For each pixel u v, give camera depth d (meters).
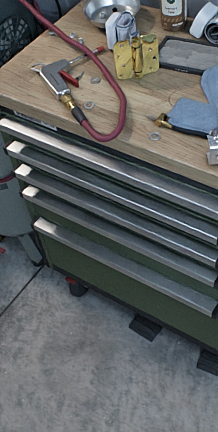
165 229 1.287
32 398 1.765
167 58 1.282
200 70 1.236
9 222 1.927
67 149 1.244
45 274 2.071
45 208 1.592
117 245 1.500
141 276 1.483
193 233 1.185
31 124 1.311
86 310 1.954
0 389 1.795
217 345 1.588
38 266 2.093
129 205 1.253
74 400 1.748
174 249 1.348
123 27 1.268
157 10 1.438
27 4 1.418
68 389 1.773
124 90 1.236
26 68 1.327
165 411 1.697
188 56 1.280
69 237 1.594
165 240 1.272
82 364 1.824
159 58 1.285
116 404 1.726
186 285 1.447
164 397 1.726
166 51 1.300
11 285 2.054
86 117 1.188
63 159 1.344
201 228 1.171
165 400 1.719
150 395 1.734
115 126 1.160
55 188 1.406
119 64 1.228
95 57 1.288
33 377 1.811
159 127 1.145
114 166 1.195
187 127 1.119
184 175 1.097
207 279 1.289
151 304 1.645
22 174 1.450
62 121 1.206
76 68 1.307
